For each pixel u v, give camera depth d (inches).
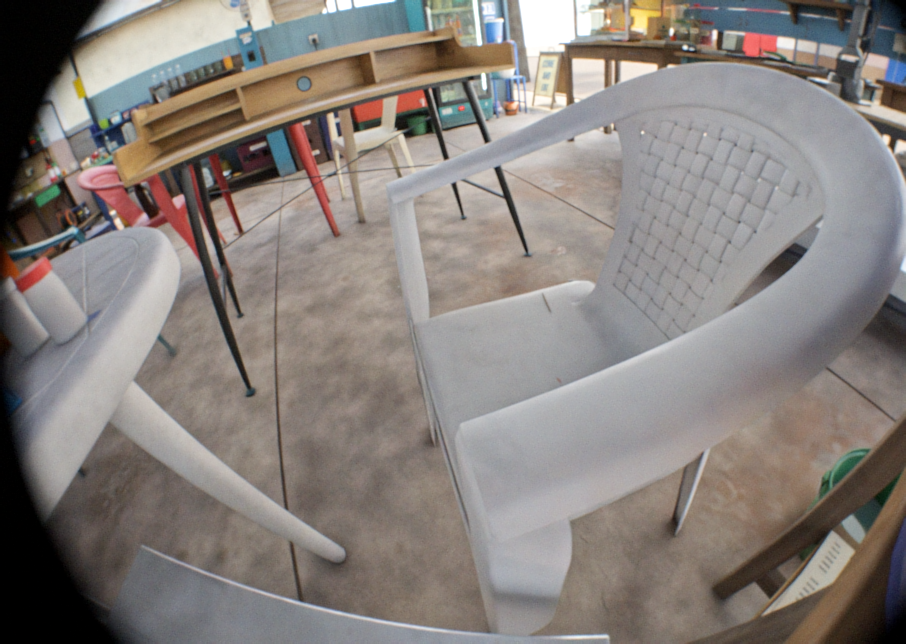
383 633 8.73
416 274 27.94
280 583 26.36
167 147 40.43
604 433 7.47
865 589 2.23
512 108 159.54
